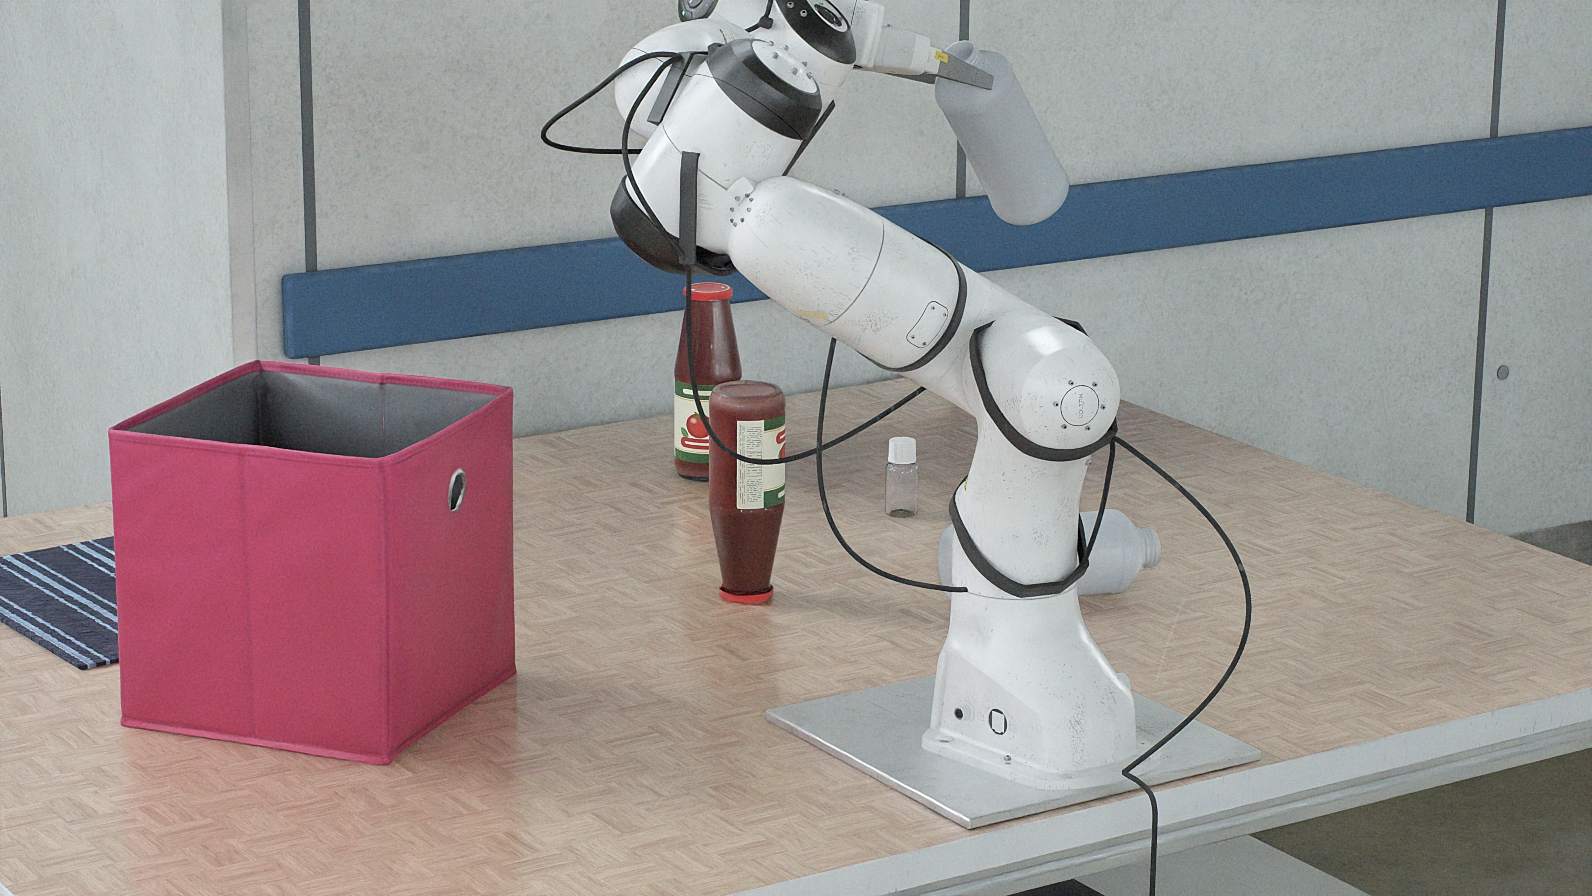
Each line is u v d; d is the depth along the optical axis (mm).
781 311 4455
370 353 4172
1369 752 3197
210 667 3151
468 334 4209
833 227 2951
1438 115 4939
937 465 4059
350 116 4087
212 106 4036
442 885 2850
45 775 3080
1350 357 4960
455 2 4122
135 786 3056
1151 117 4682
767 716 3227
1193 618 3528
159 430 3206
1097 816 3034
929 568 3680
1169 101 4691
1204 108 4724
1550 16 5003
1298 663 3398
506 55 4172
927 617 3523
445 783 3070
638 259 4304
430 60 4123
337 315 4114
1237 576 3663
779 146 2981
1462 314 5050
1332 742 3188
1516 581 3655
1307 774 3160
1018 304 3092
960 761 3103
